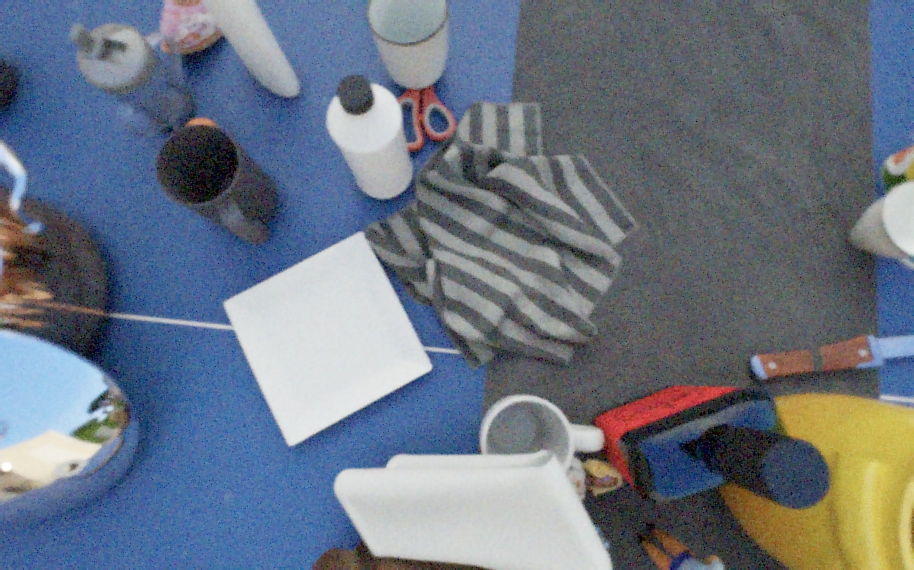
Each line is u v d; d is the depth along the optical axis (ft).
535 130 1.798
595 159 1.791
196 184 1.640
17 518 1.487
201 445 1.652
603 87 1.833
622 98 1.826
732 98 1.823
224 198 1.431
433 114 1.826
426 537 1.319
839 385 1.663
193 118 1.831
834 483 1.069
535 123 1.806
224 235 1.762
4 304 1.294
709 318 1.700
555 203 1.648
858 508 1.010
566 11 1.882
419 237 1.750
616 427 1.361
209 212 1.478
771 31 1.863
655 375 1.672
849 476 1.044
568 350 1.680
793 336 1.689
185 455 1.648
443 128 1.817
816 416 1.257
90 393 1.392
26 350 1.286
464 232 1.730
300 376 1.663
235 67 1.861
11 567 1.599
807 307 1.703
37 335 1.421
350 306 1.697
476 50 1.863
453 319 1.631
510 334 1.656
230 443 1.652
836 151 1.788
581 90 1.832
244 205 1.538
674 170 1.782
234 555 1.599
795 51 1.849
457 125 1.818
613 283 1.721
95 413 1.414
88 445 1.434
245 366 1.691
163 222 1.771
